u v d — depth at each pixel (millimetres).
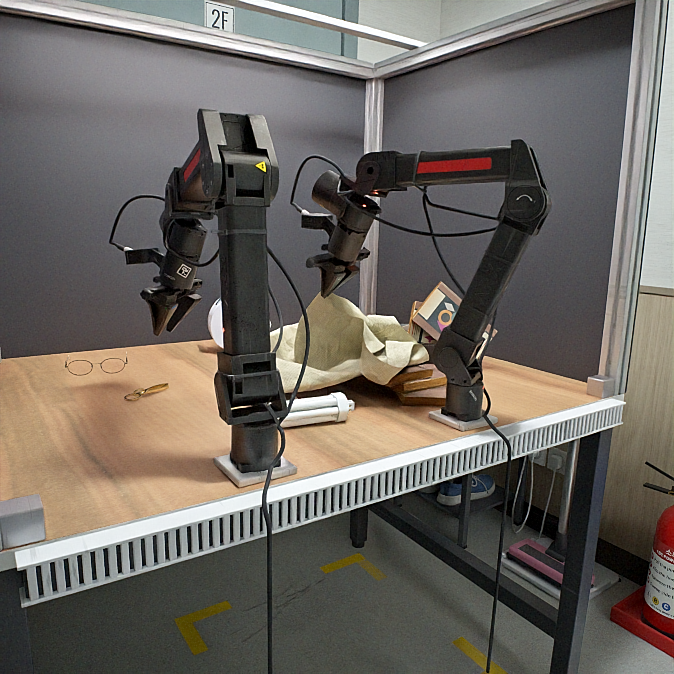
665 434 1641
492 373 1261
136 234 1395
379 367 971
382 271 1759
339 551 1904
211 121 690
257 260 701
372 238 1759
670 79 1542
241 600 1637
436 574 1786
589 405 1052
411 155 889
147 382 1122
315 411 894
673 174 1561
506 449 892
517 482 2077
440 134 1499
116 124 1324
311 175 1637
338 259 1015
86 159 1302
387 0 2088
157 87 1361
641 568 1731
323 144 1642
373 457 785
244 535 648
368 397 1062
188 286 968
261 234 701
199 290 1510
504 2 1979
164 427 878
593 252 1160
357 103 1681
